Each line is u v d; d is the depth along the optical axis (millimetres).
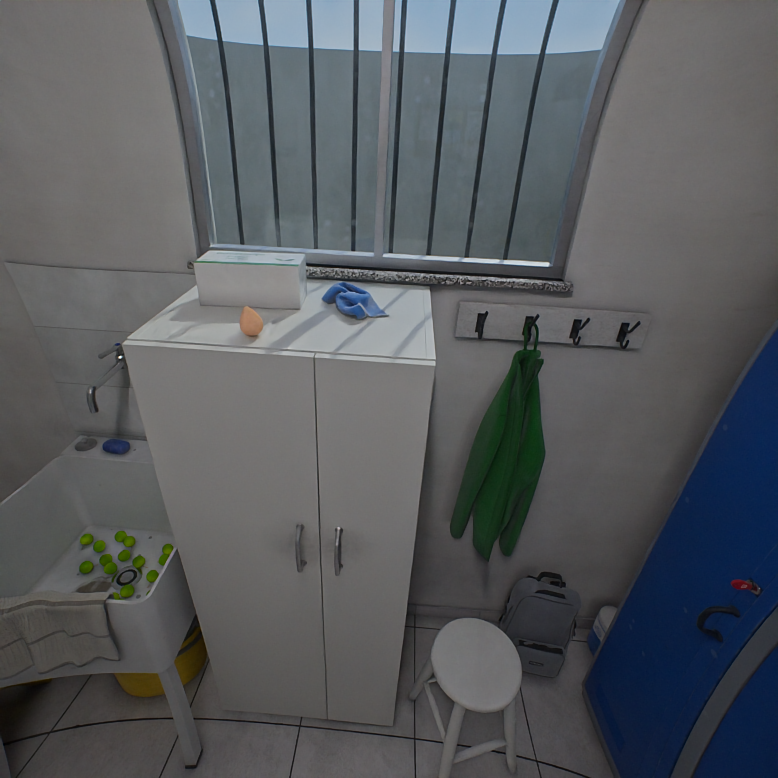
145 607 1066
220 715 1607
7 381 1499
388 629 1251
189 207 1173
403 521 1034
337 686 1431
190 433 950
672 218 1100
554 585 1694
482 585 1843
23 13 1025
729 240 1119
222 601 1244
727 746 1105
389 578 1139
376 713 1501
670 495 1538
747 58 970
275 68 3290
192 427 941
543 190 3574
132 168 1133
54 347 1410
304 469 977
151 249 1236
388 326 968
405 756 1527
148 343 858
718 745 1125
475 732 1592
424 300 1119
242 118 3469
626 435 1428
